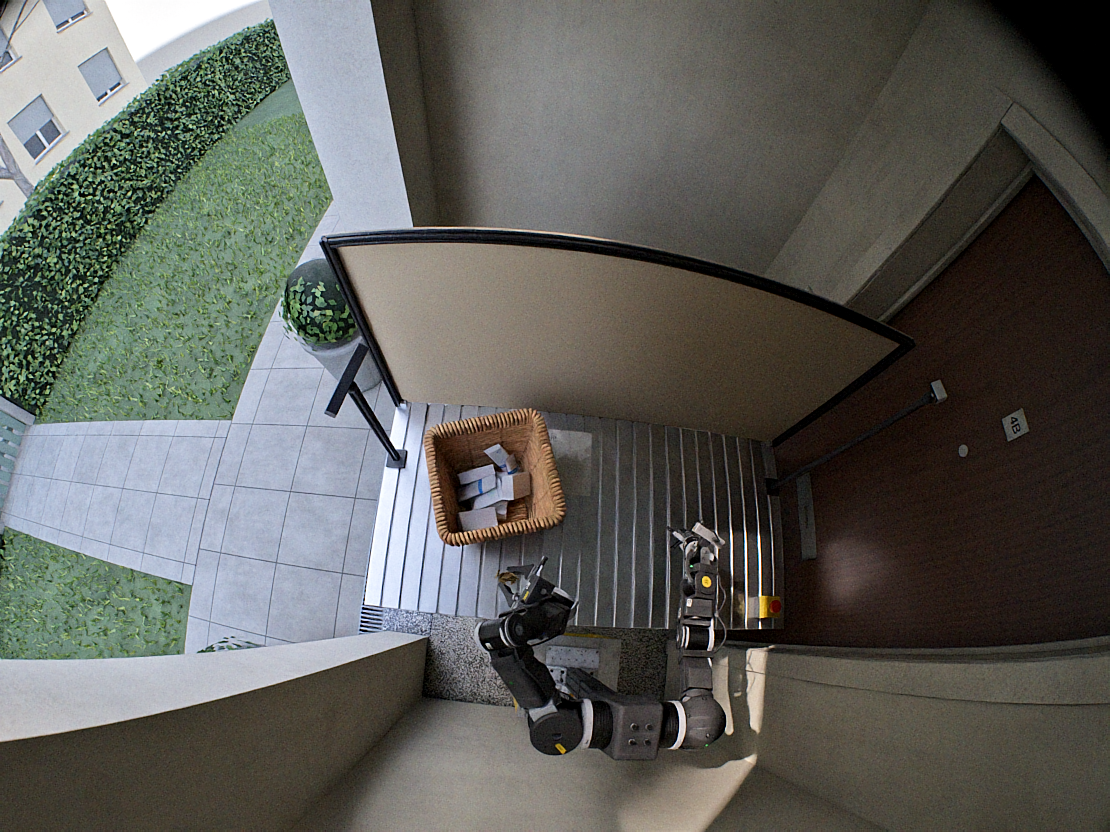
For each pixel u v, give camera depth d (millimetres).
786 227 933
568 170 941
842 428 980
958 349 508
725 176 835
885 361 691
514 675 681
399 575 1146
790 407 1022
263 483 2073
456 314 854
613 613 1133
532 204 1085
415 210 900
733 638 1527
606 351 935
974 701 346
